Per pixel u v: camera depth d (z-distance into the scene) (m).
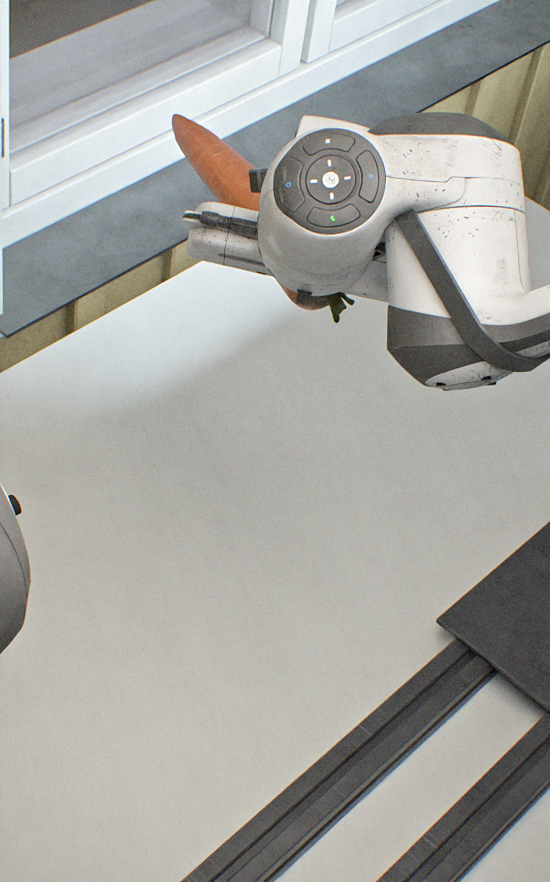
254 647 1.327
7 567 0.462
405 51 2.061
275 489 1.465
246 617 1.350
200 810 1.206
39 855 1.161
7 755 1.219
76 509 1.413
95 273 1.645
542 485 1.516
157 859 1.171
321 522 1.442
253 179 1.043
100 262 1.659
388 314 0.993
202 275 1.680
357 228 0.924
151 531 1.406
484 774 1.220
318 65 1.930
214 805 1.211
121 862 1.166
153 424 1.505
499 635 1.314
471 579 1.416
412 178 0.937
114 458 1.466
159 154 1.777
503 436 1.559
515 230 0.970
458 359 0.955
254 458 1.490
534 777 1.222
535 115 2.323
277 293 1.675
